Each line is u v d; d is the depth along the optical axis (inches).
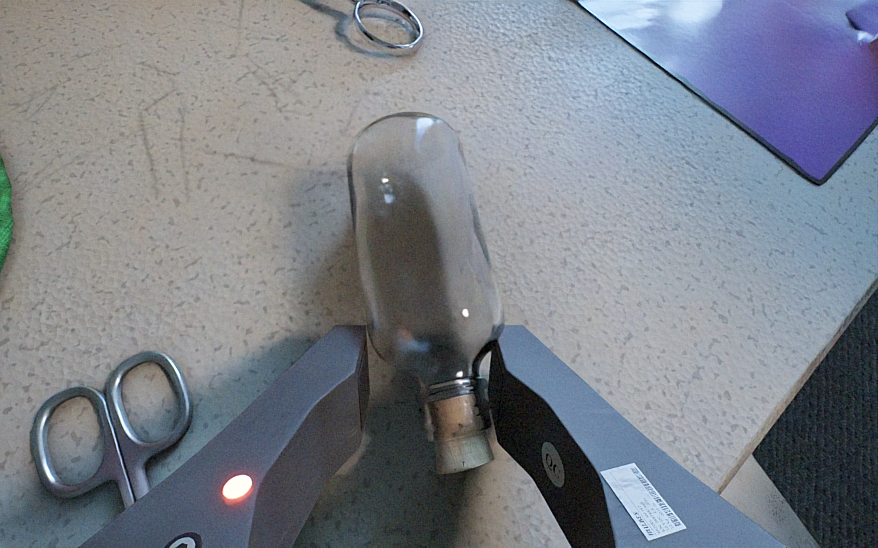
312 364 3.95
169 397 5.00
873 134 7.16
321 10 7.51
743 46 7.72
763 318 5.80
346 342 4.30
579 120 6.91
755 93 7.31
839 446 33.25
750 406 5.35
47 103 6.44
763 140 6.93
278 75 6.90
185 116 6.50
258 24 7.30
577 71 7.31
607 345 5.54
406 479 4.82
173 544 2.39
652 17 7.85
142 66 6.81
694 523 2.64
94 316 5.30
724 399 5.36
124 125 6.38
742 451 5.17
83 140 6.24
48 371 5.03
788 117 7.15
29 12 7.10
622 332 5.61
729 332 5.70
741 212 6.42
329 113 6.68
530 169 6.50
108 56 6.85
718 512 2.71
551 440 3.59
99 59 6.82
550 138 6.74
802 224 6.41
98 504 4.56
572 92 7.13
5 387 4.94
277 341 5.31
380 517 4.67
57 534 4.44
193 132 6.40
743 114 7.11
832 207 6.55
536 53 7.41
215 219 5.89
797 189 6.64
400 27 7.46
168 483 2.76
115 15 7.19
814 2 8.25
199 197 6.00
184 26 7.18
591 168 6.57
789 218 6.43
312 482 3.62
